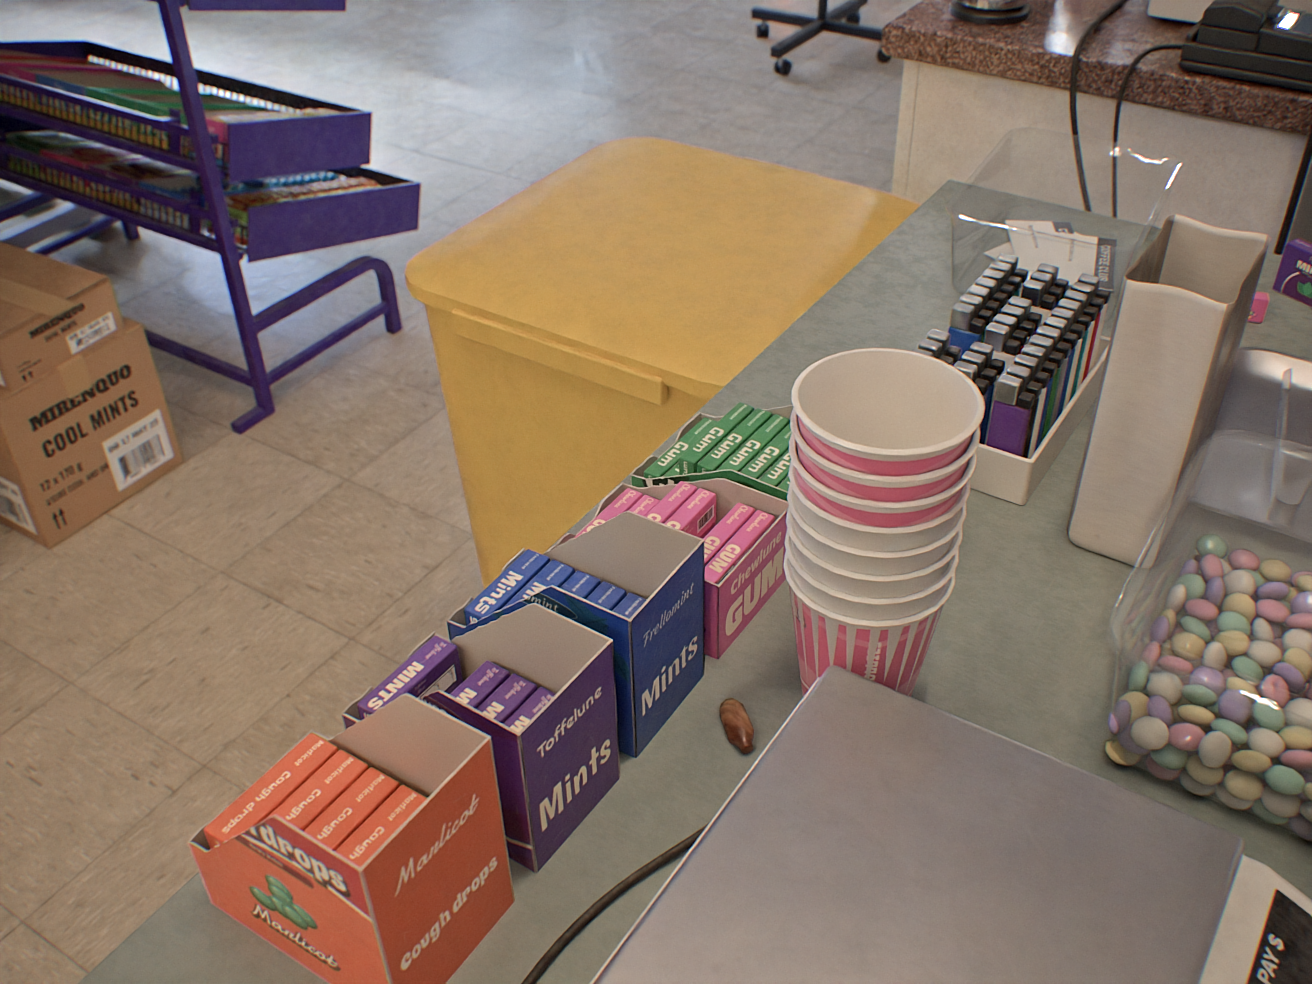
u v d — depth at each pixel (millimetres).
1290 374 870
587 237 1272
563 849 604
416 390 2564
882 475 543
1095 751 645
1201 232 716
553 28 4334
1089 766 637
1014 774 529
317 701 1899
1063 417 819
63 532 2203
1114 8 1348
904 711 558
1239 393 895
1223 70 1184
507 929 571
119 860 1679
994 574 752
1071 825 508
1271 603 684
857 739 546
